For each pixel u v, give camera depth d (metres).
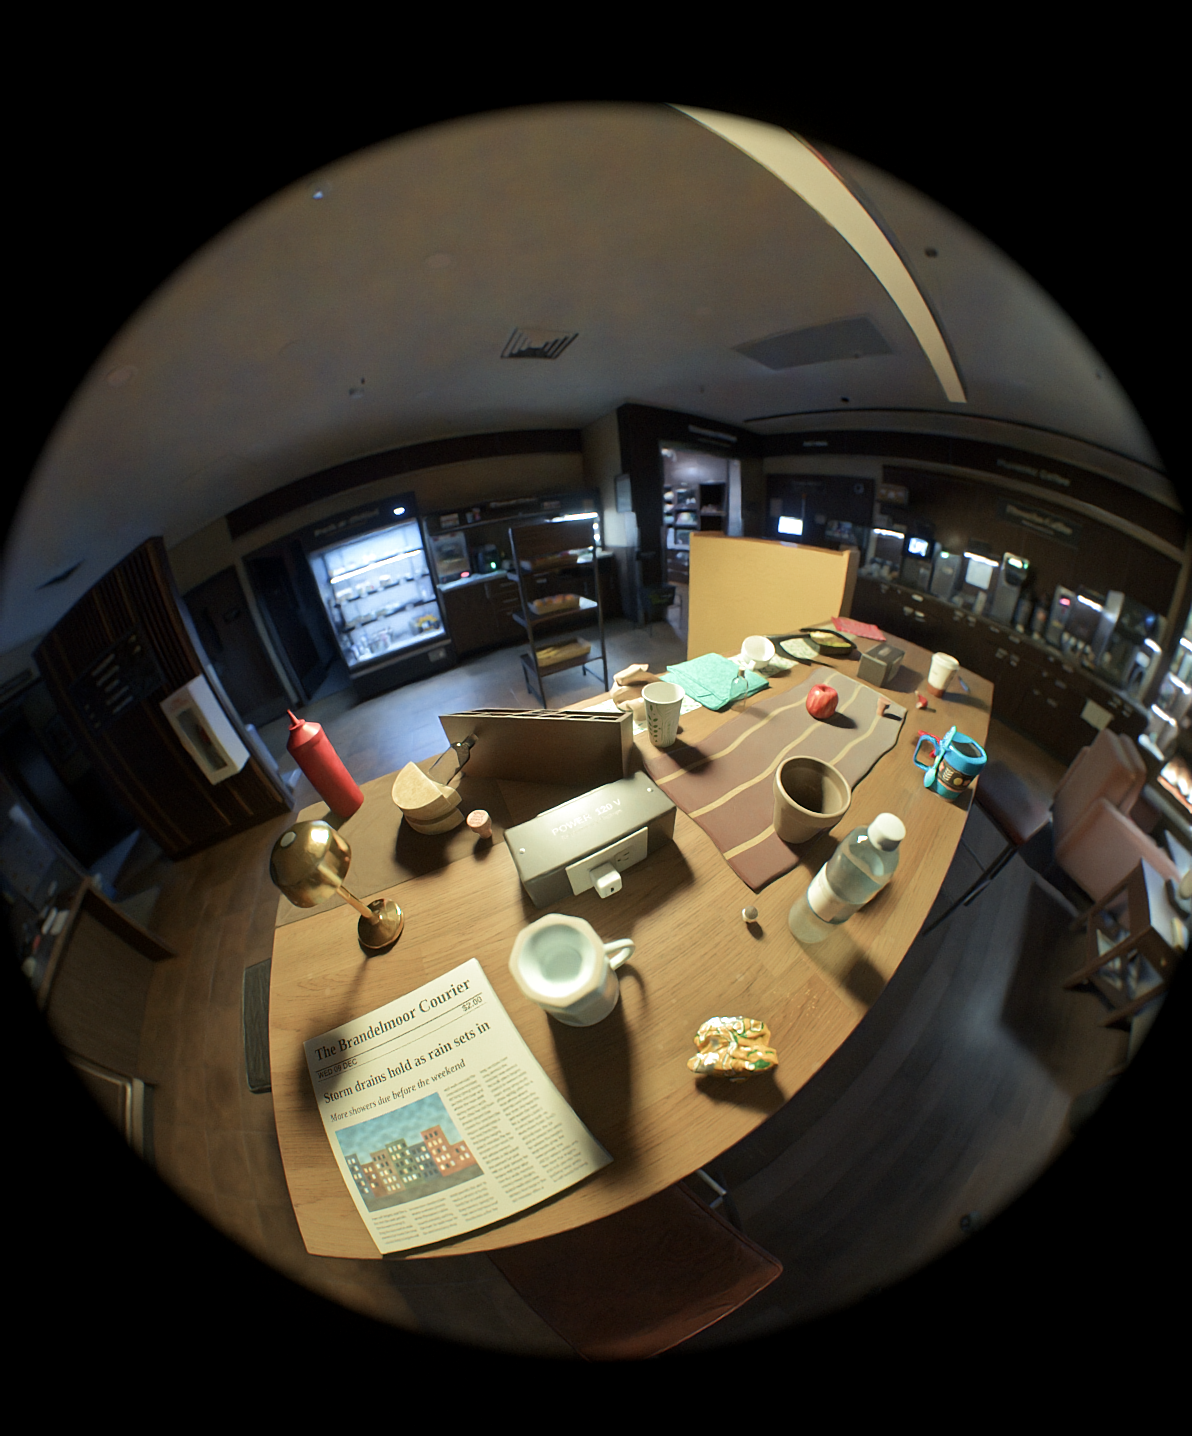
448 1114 0.172
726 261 0.470
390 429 2.012
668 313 0.961
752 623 1.697
